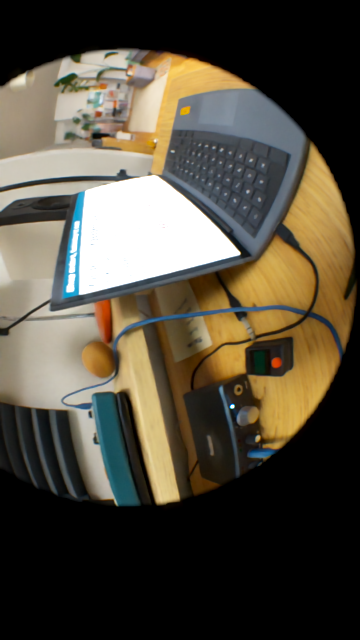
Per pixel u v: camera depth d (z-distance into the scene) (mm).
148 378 138
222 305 210
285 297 112
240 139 114
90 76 1900
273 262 127
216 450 103
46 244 366
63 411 296
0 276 537
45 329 451
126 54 1212
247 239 147
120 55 1249
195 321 273
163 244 171
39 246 365
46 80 1298
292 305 102
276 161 82
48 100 2070
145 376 139
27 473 127
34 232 338
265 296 138
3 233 316
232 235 164
